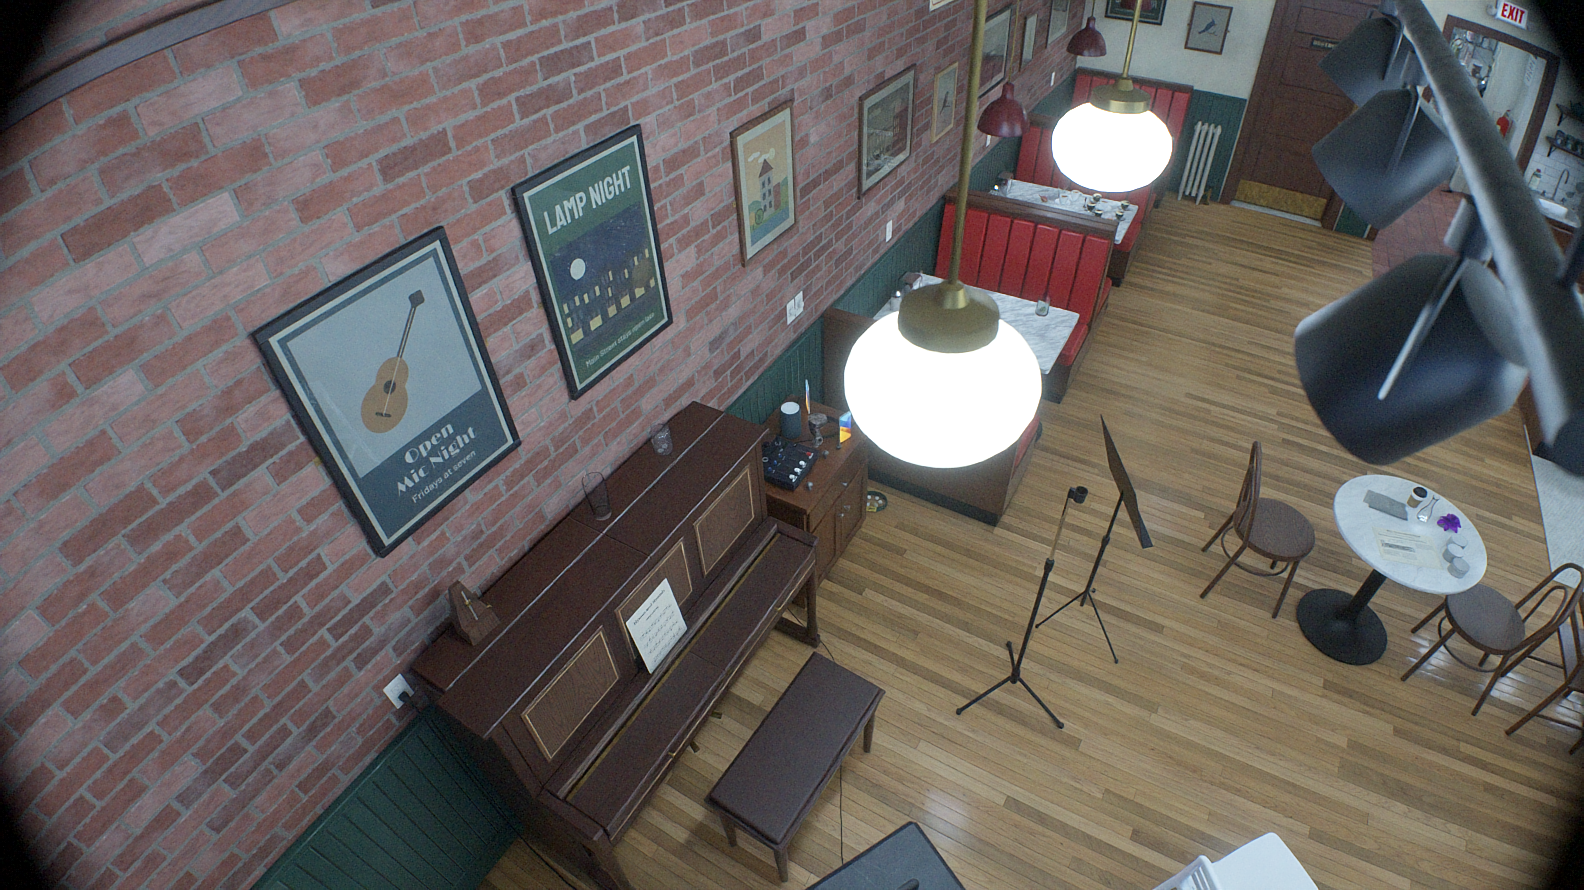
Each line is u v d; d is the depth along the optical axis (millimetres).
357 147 1635
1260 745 3241
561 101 2103
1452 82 749
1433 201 7452
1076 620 3798
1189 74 6804
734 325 3325
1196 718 3364
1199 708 3400
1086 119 2037
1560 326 381
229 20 1281
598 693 2560
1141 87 6976
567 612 2372
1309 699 3387
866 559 4145
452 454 2170
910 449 1228
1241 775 3146
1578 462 344
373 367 1851
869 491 4484
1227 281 6199
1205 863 1963
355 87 1578
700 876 2963
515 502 2488
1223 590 3885
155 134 1259
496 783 2696
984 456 1241
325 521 1881
